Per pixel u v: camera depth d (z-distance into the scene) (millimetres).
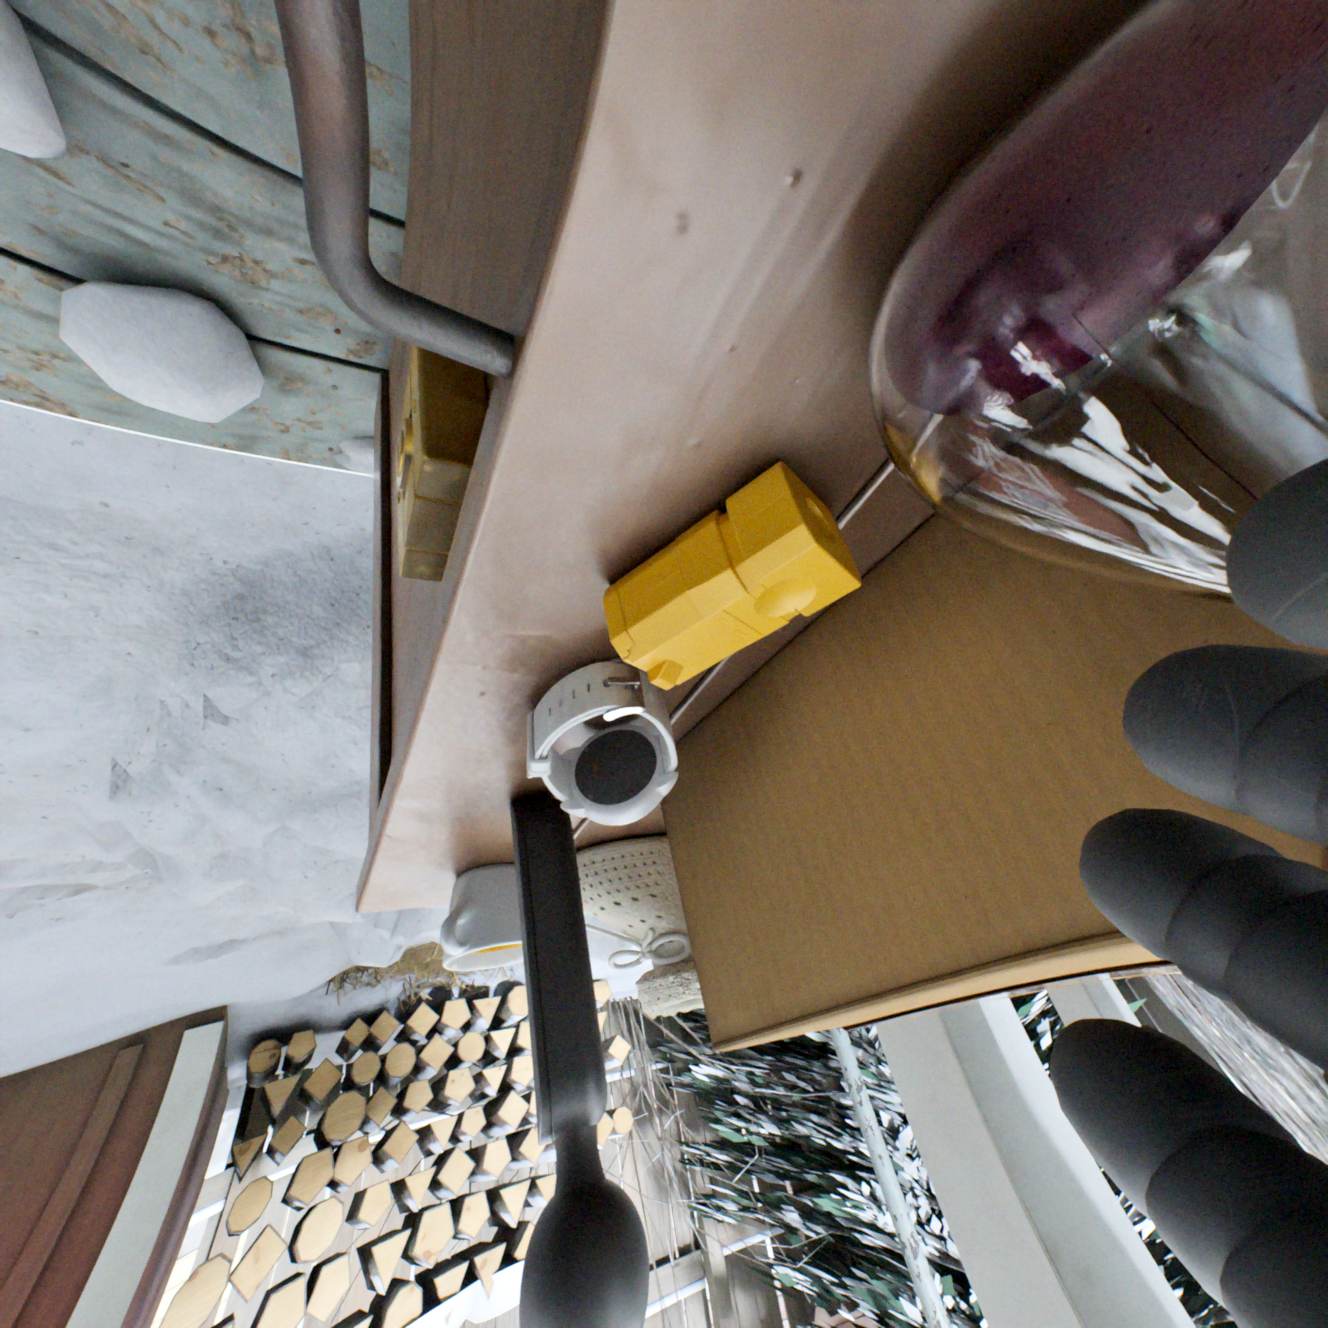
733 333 159
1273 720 54
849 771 243
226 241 596
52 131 512
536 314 147
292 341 665
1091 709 179
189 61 527
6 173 570
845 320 162
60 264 606
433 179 416
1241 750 55
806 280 152
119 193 573
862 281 155
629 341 155
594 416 170
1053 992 549
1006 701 198
